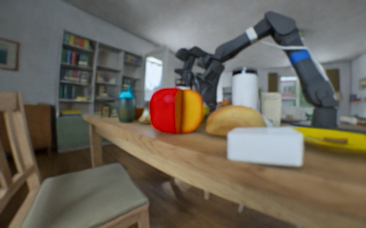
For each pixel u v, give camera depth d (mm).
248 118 233
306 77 333
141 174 1323
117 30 2487
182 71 653
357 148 124
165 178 1284
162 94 284
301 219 139
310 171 114
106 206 357
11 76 1297
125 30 2643
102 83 2191
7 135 1102
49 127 1424
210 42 3246
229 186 206
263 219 728
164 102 277
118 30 2506
